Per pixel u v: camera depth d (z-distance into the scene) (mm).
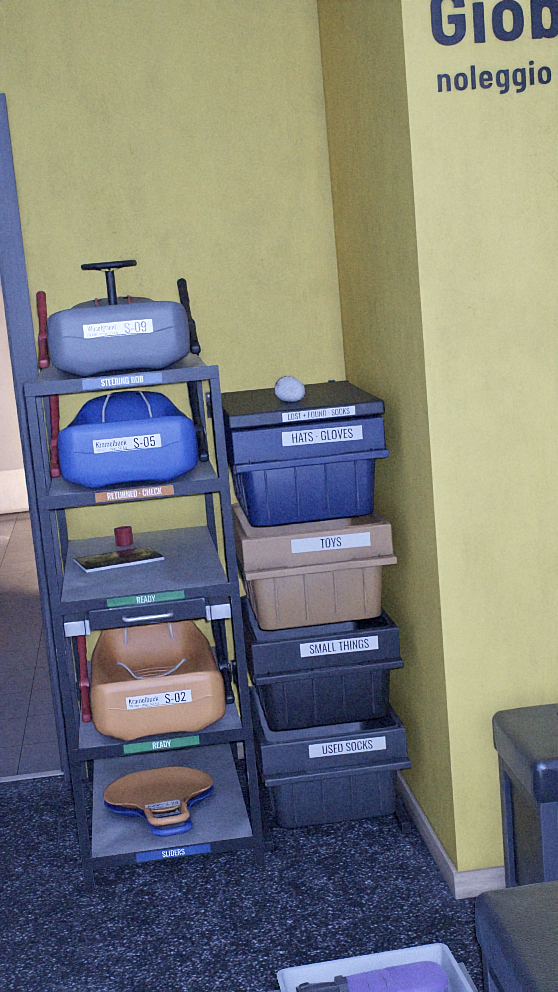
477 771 3331
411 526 3484
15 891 3623
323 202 4142
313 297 4190
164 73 4014
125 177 4053
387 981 2139
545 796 2957
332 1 3786
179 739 3548
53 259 4069
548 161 3084
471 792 3339
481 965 3064
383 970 2173
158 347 3335
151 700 3497
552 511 3236
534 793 2967
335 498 3524
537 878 3118
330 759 3620
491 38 3018
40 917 3468
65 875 3692
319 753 3613
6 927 3431
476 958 3095
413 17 2988
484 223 3090
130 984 3112
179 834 3678
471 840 3362
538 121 3064
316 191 4134
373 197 3513
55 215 4047
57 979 3161
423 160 3047
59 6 3943
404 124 3076
